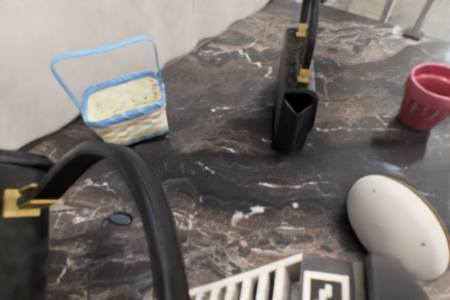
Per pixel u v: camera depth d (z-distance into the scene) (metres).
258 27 1.068
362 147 0.680
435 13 2.832
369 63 0.909
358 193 0.489
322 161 0.653
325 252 0.517
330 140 0.695
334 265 0.123
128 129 0.622
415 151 0.671
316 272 0.123
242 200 0.588
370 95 0.806
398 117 0.746
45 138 0.835
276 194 0.597
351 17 1.116
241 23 1.089
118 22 0.716
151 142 0.695
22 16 0.557
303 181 0.618
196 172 0.635
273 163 0.650
